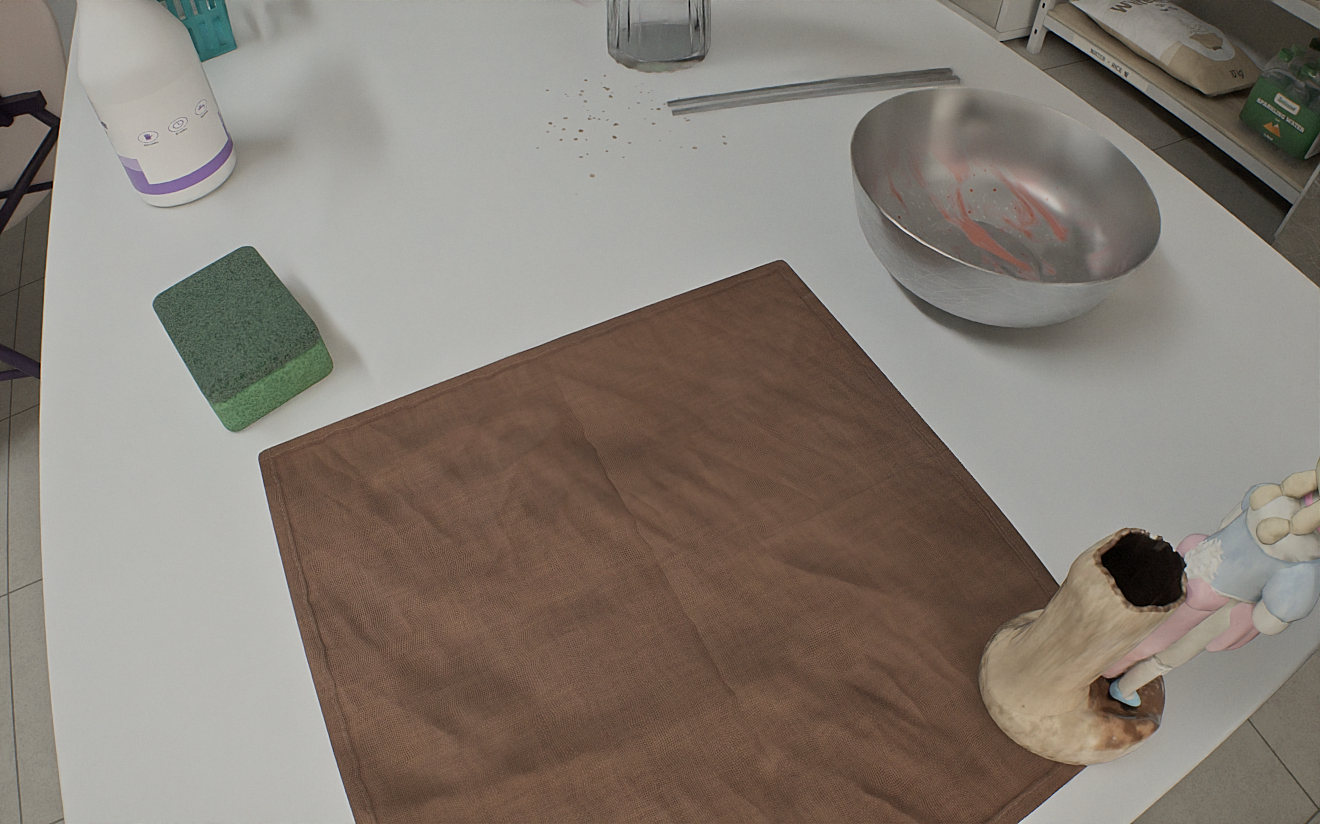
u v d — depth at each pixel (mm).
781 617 329
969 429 388
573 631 325
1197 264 467
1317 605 325
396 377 407
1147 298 447
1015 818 277
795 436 384
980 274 358
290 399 396
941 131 468
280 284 404
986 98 454
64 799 274
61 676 305
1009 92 582
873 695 308
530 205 490
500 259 460
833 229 477
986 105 457
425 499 362
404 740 296
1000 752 293
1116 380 408
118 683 305
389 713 302
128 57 414
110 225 489
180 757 288
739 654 319
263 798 281
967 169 478
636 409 394
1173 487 367
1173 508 359
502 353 417
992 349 420
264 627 324
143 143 452
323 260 462
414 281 450
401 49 617
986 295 370
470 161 519
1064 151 448
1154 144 1845
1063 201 456
